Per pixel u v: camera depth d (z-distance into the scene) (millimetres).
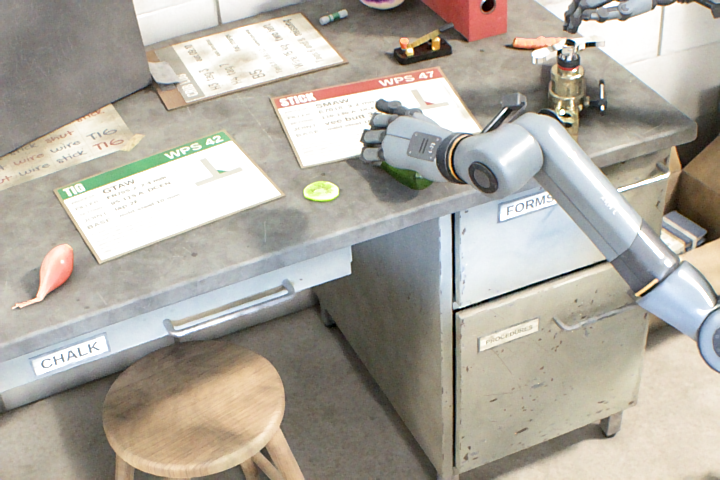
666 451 2324
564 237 1861
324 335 2654
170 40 2111
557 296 1949
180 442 1851
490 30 2000
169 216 1724
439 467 2195
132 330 1667
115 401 1927
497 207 1765
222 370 1953
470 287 1859
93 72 1916
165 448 1845
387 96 1894
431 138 1465
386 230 1690
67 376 2594
